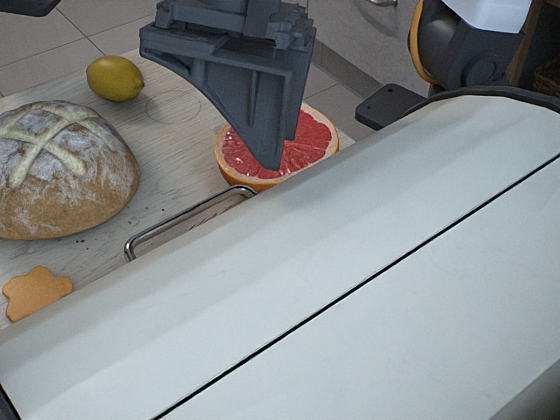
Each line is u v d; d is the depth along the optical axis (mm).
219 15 442
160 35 436
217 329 323
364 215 378
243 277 349
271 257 360
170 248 404
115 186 588
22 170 559
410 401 292
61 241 600
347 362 305
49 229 566
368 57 1776
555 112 443
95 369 311
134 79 712
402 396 293
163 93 754
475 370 303
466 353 309
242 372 301
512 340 314
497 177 396
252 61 437
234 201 637
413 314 323
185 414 287
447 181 396
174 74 779
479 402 292
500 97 472
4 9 868
